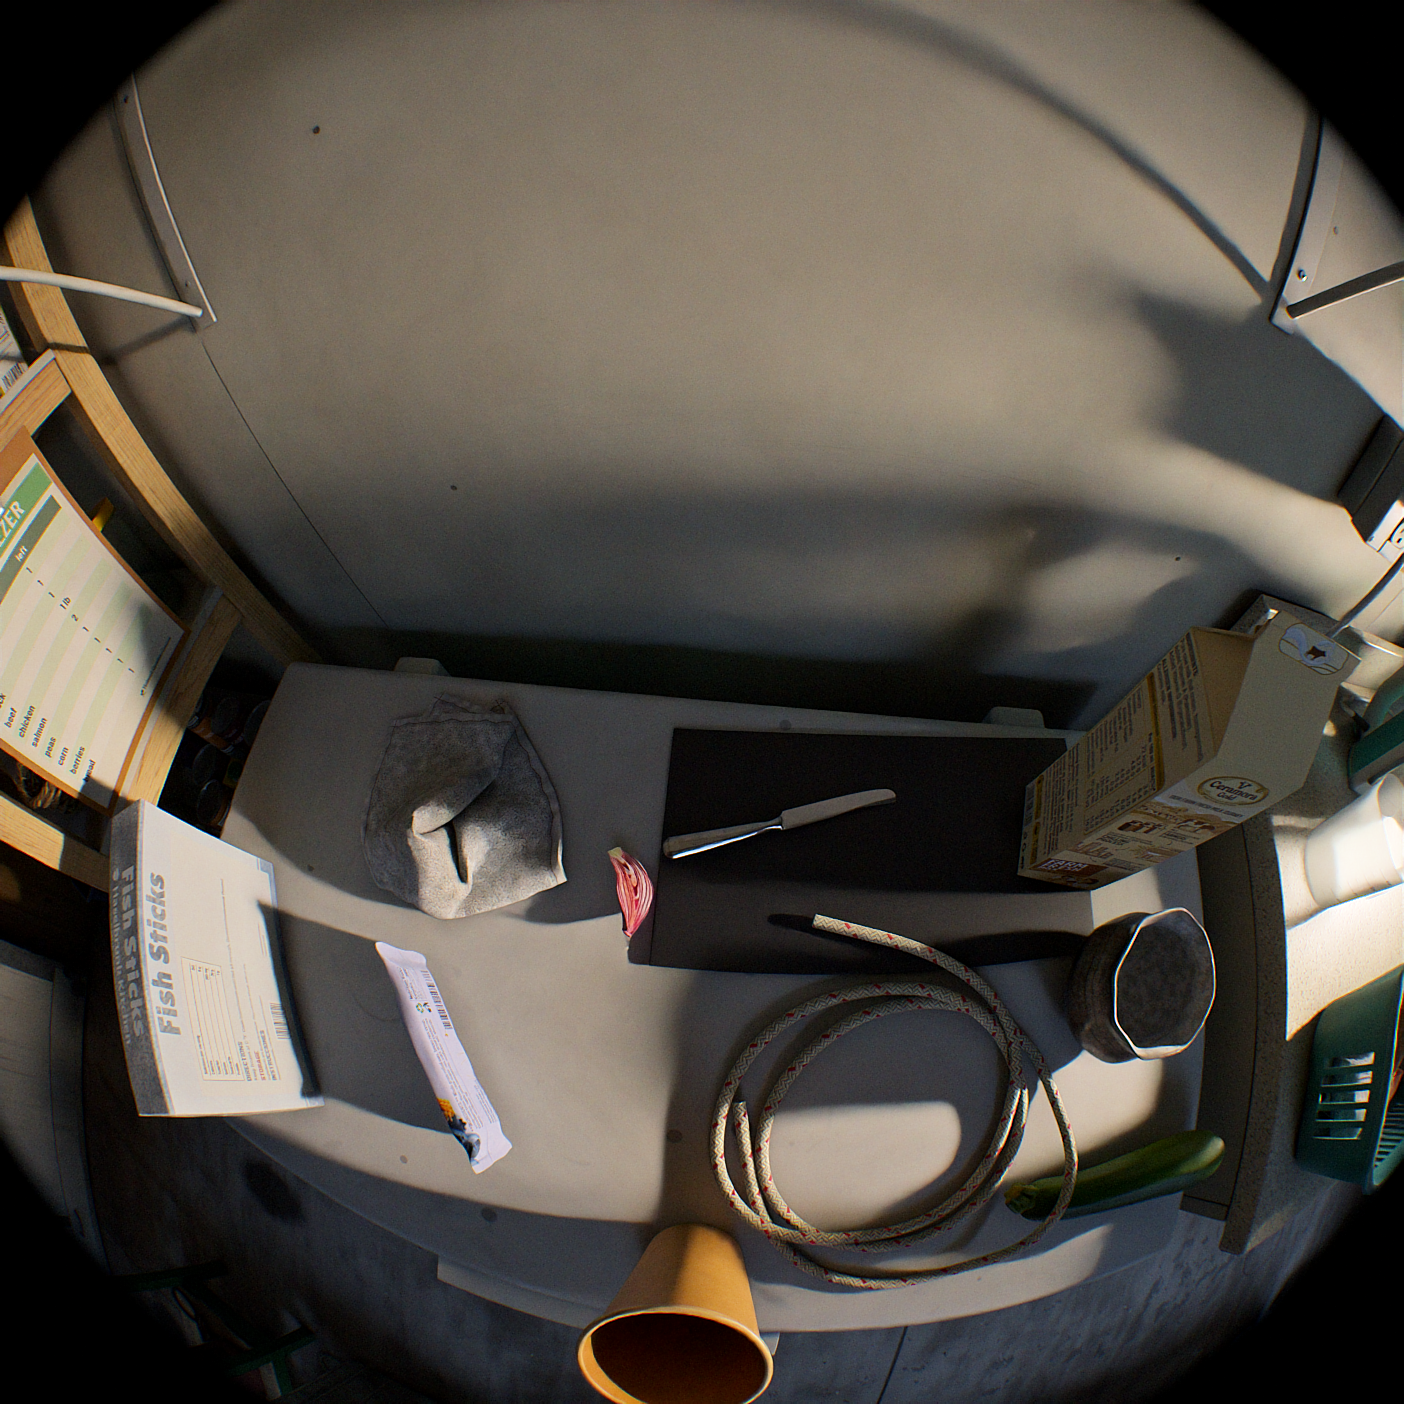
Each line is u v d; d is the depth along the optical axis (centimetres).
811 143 16.0
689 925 33.4
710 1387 9.7
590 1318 18.6
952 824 35.7
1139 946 27.8
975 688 53.6
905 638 48.3
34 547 17.8
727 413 31.3
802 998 30.8
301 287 22.0
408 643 61.4
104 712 28.2
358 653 65.7
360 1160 23.5
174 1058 15.1
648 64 12.8
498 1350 49.2
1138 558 33.7
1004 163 14.3
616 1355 11.4
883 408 29.1
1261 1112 16.0
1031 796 34.9
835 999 29.9
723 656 55.2
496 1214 22.5
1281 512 24.3
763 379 28.8
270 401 30.1
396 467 36.9
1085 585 37.8
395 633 59.7
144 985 16.0
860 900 33.5
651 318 26.0
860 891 33.8
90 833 27.7
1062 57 7.7
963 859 34.3
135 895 18.8
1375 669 28.5
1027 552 36.5
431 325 26.2
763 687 59.4
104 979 89.1
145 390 25.8
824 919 32.3
